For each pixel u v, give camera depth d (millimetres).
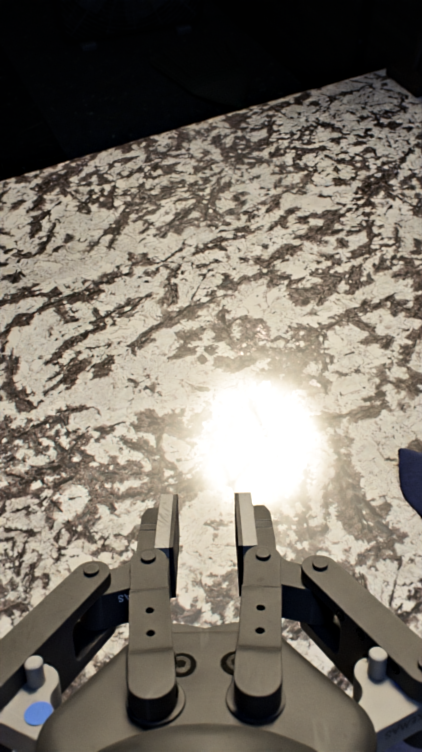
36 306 530
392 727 162
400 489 425
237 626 187
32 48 2348
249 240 573
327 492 425
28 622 188
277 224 585
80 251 569
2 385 483
